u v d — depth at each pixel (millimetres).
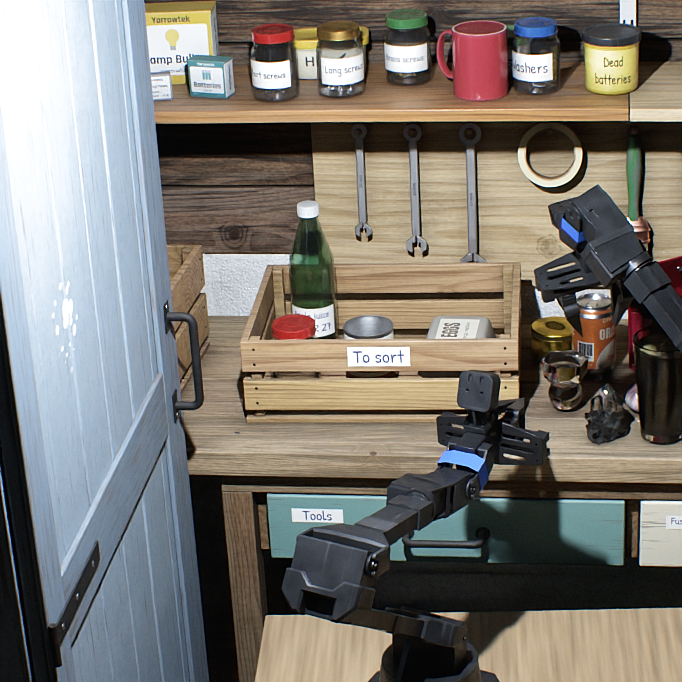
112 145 2240
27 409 1899
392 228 3020
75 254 2090
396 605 3335
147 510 2427
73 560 2067
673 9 2828
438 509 2275
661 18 2837
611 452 2613
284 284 2960
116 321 2271
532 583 3280
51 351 2007
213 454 2678
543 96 2714
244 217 3065
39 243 1961
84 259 2127
